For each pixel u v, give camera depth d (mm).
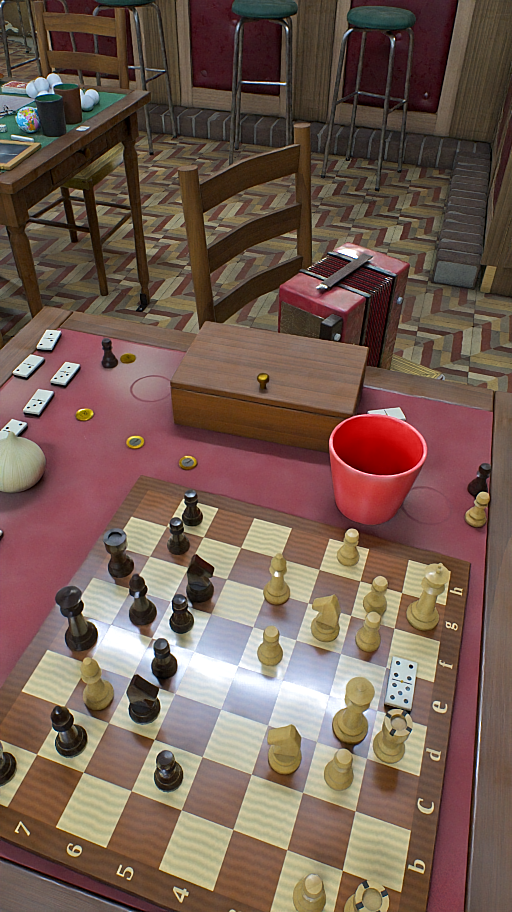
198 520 734
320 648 628
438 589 610
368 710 584
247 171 1272
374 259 1273
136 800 524
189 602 662
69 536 739
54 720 514
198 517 734
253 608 659
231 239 1300
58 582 694
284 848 501
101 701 575
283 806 524
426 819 518
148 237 2922
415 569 698
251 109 3880
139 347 1013
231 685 598
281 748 527
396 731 518
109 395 926
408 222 3099
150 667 609
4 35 3500
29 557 717
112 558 672
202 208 1185
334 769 526
